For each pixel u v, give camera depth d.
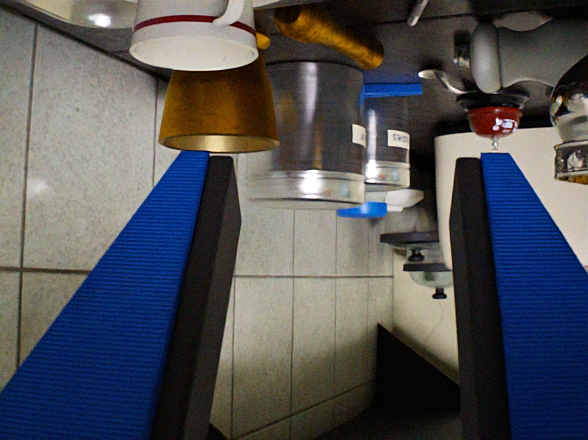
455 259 0.063
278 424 1.072
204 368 0.055
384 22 0.649
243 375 0.980
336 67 0.767
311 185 0.739
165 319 0.054
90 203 0.716
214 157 0.067
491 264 0.055
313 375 1.207
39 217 0.649
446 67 0.776
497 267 0.054
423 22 0.641
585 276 0.052
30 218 0.638
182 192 0.064
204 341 0.055
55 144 0.676
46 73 0.671
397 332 1.662
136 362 0.051
